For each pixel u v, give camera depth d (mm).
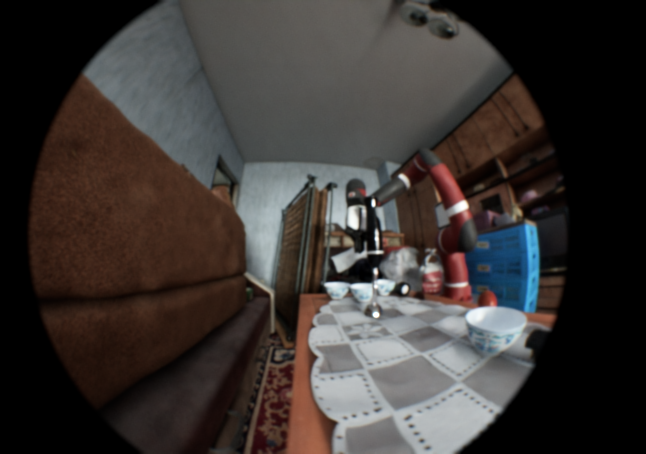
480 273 465
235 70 970
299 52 830
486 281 412
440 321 245
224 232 587
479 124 639
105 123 80
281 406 394
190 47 500
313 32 599
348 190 601
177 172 320
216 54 716
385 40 532
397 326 285
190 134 1073
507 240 303
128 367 93
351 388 126
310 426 74
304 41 703
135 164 173
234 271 626
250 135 2086
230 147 2067
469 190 1236
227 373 273
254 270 2483
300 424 77
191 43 473
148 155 210
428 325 247
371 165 2799
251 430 242
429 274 816
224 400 202
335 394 120
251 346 499
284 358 802
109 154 108
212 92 1178
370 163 2735
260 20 446
